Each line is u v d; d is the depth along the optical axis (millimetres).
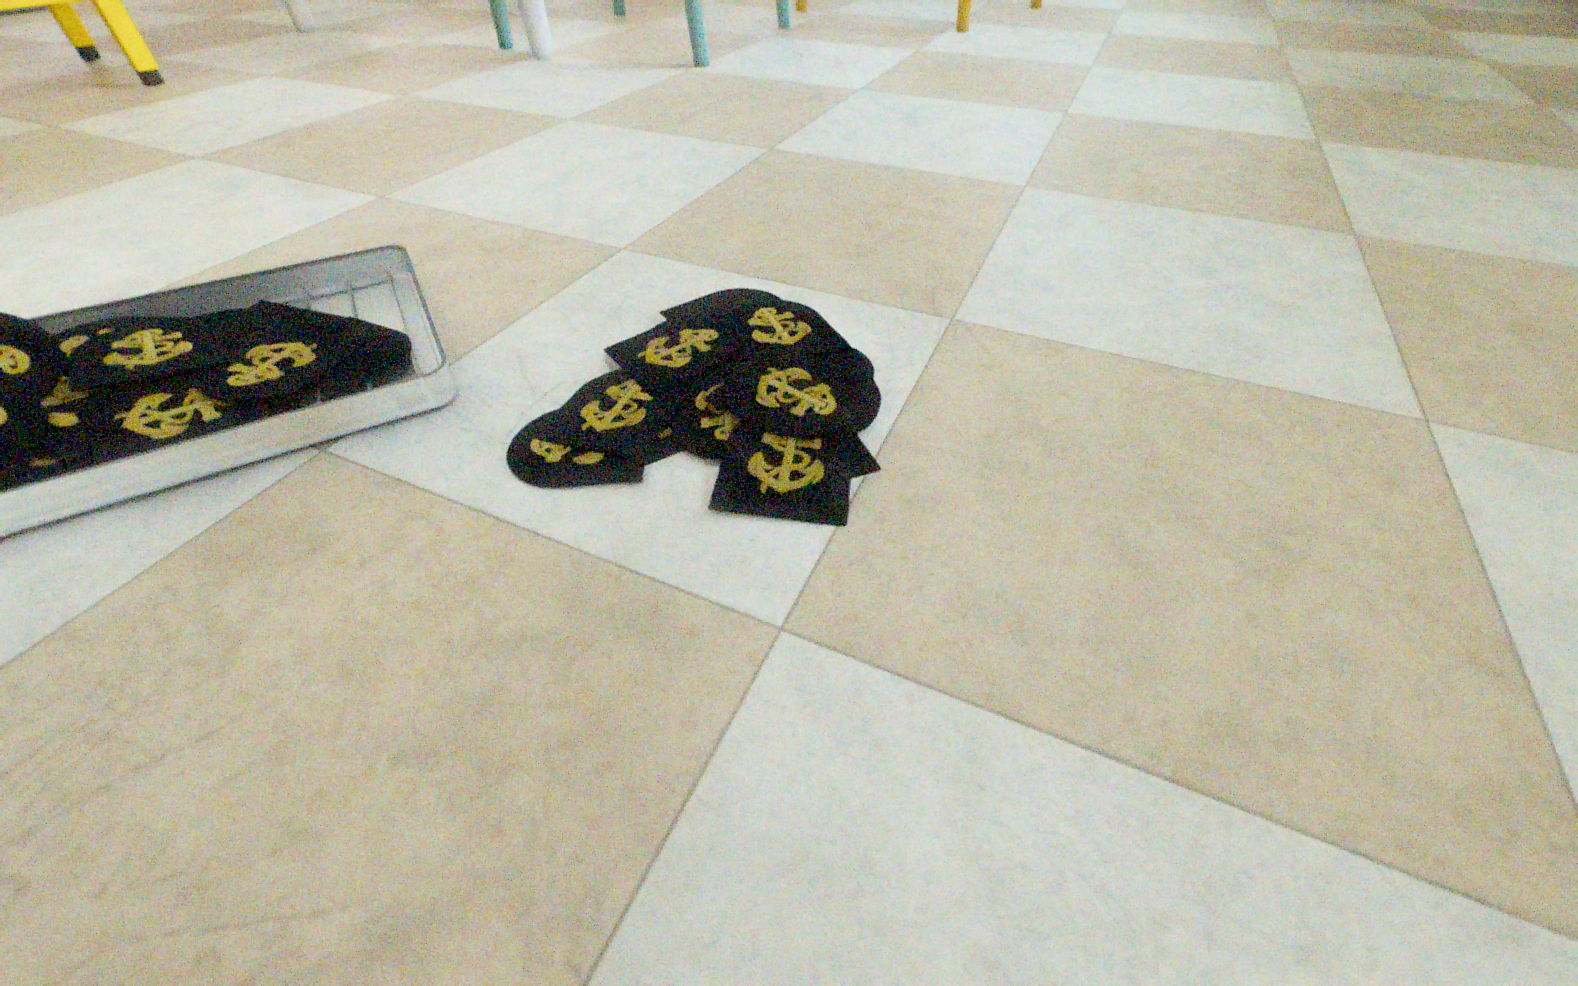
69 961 209
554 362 455
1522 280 540
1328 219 630
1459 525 343
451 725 265
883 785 248
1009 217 635
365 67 1093
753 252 580
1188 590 313
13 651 290
